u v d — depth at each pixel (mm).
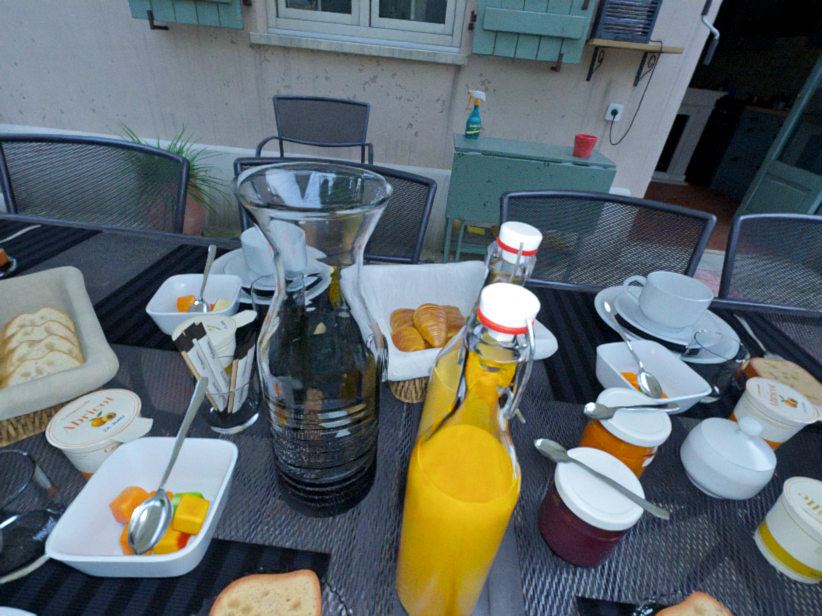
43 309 478
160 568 273
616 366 534
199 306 546
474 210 2104
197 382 377
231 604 273
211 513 292
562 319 670
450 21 2224
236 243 807
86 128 2481
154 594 298
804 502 338
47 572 303
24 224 791
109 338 531
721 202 4346
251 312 491
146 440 343
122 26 2185
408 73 2229
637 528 376
